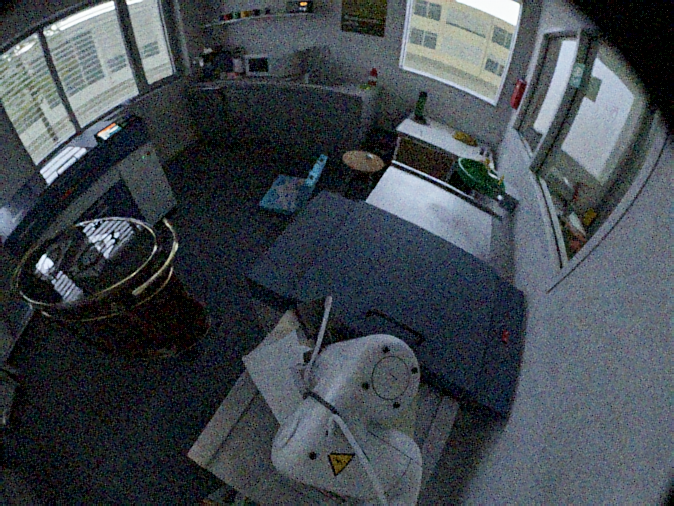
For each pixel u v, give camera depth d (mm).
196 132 2732
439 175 1334
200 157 2667
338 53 1597
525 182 845
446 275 650
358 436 186
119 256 893
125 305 919
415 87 1561
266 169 2447
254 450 537
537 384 436
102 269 869
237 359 1563
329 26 1350
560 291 457
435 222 844
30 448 1197
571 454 224
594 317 294
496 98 1213
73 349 1602
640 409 98
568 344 367
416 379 200
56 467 1168
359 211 762
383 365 196
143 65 1554
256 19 1467
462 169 975
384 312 604
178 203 2264
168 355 1419
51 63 733
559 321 430
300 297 628
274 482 502
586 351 296
